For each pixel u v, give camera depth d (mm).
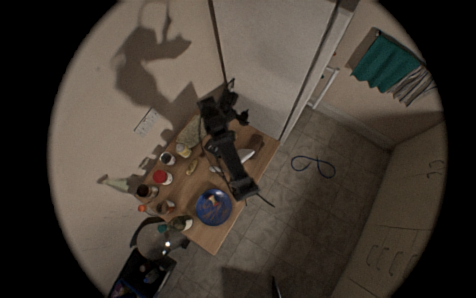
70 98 460
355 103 1586
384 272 1004
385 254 1097
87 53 437
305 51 704
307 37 642
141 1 490
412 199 1126
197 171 1032
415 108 1225
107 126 651
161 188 1008
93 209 773
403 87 1068
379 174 1755
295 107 1094
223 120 518
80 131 550
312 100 1867
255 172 1026
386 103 1374
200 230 945
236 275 1531
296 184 1744
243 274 1533
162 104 881
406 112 1315
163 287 1499
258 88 1129
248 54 904
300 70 812
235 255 1579
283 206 1690
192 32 789
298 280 1509
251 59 926
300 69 806
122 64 575
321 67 730
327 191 1721
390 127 1564
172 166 1042
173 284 1508
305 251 1577
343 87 1511
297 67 806
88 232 796
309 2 518
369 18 908
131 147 833
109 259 1087
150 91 765
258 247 1595
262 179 1762
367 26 961
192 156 1057
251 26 733
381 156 1807
